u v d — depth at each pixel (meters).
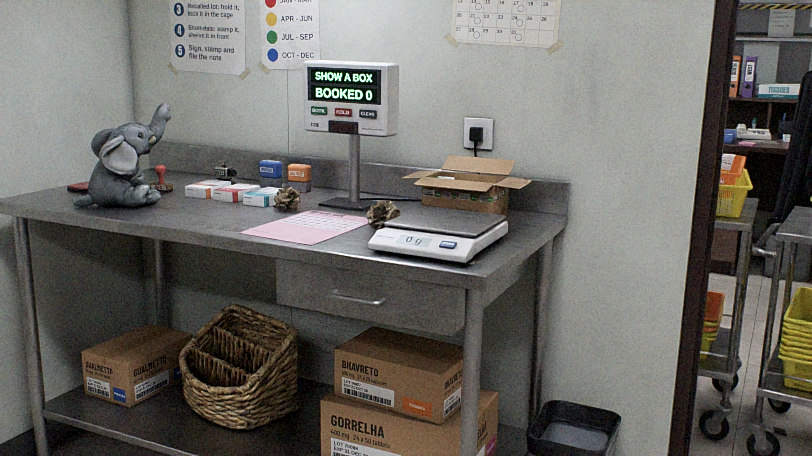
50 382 2.583
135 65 2.725
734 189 2.588
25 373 2.491
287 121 2.508
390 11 2.281
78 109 2.555
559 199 2.159
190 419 2.347
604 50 2.049
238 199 2.256
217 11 2.534
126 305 2.848
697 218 2.069
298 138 2.503
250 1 2.475
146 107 2.742
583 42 2.068
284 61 2.466
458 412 2.024
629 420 2.226
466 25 2.192
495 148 2.230
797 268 4.502
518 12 2.123
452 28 2.211
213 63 2.582
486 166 2.144
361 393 2.058
